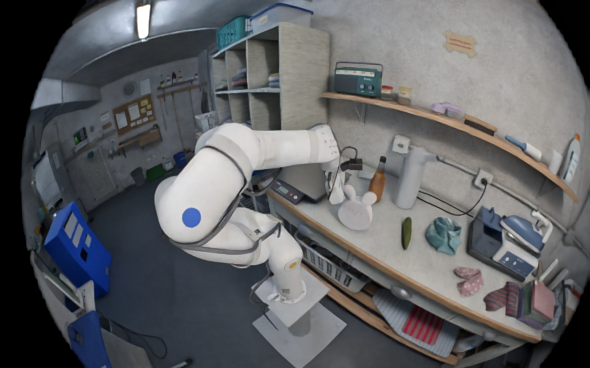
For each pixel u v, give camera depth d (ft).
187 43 4.947
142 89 6.487
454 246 1.744
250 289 4.128
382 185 2.541
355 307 3.199
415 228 2.256
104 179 5.932
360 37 2.582
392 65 2.502
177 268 4.273
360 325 3.342
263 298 1.879
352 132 3.736
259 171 5.115
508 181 1.759
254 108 3.775
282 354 2.714
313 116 3.627
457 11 1.161
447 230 1.952
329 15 2.658
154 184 8.205
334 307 3.797
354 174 3.475
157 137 7.791
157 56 4.940
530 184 1.399
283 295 1.791
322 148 1.338
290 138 1.213
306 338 3.084
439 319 2.399
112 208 6.021
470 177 2.310
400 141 2.902
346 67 2.833
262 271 4.640
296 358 2.651
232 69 3.893
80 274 1.538
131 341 1.669
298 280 1.692
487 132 1.570
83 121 3.676
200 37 4.772
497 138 1.497
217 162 0.685
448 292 1.382
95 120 4.490
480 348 1.769
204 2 2.163
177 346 2.279
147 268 3.947
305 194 2.707
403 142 2.869
